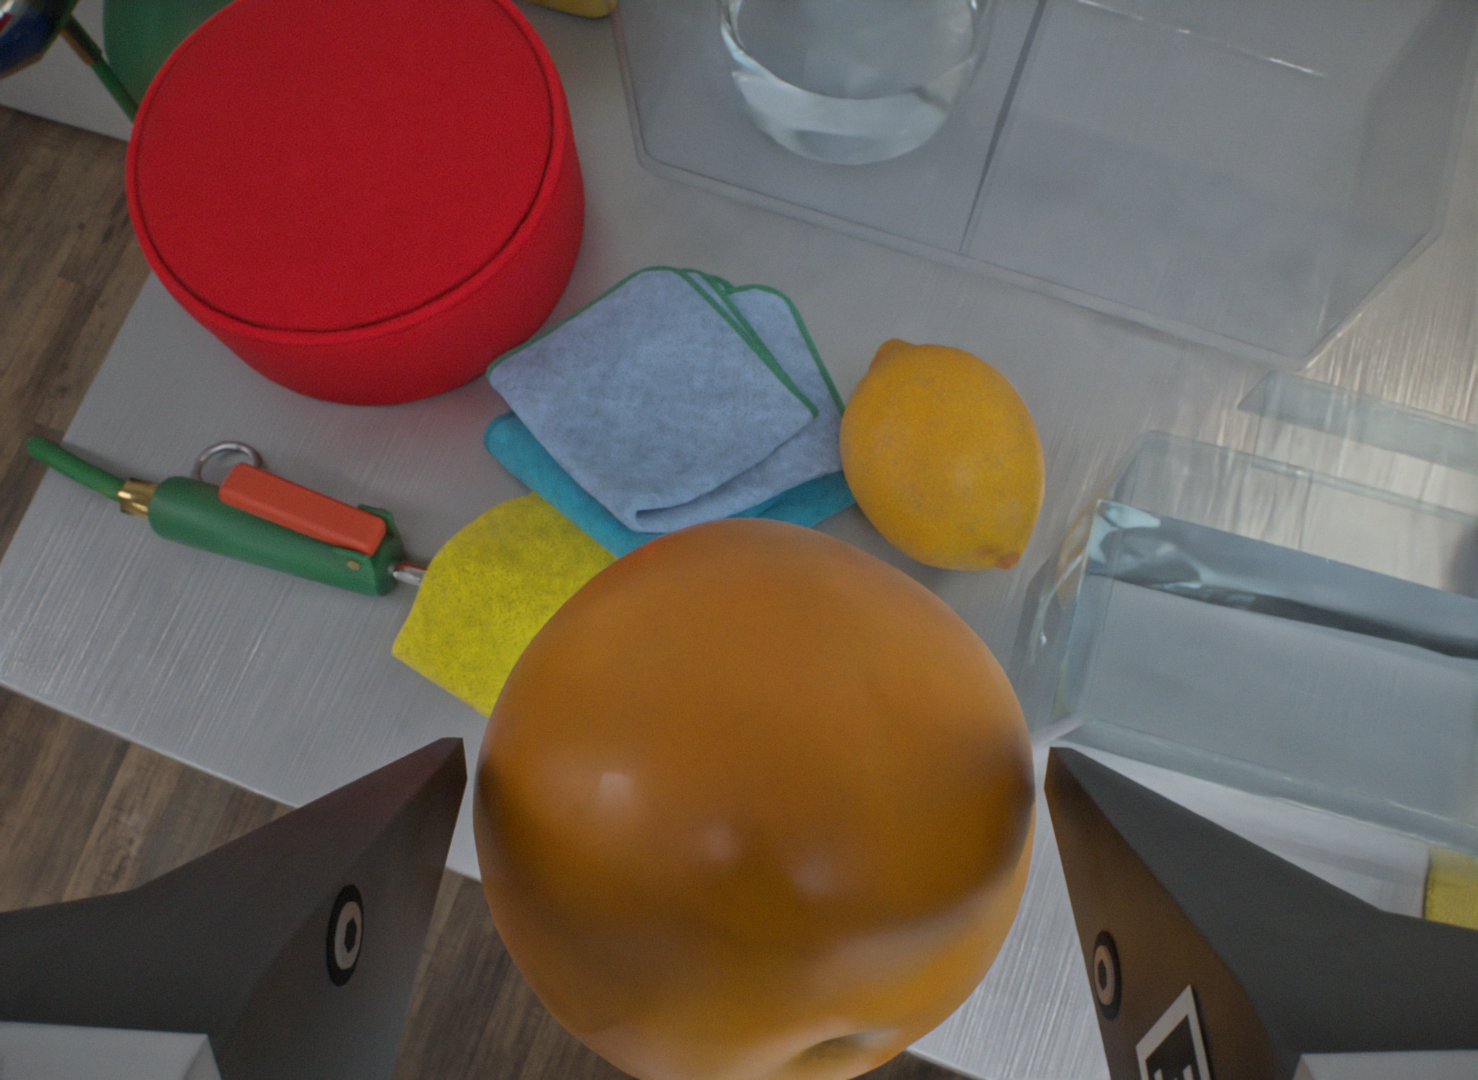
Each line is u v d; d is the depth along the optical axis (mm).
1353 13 529
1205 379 485
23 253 1560
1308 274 496
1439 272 494
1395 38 525
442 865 125
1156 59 526
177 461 494
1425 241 498
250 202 448
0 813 1367
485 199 446
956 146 518
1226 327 491
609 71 535
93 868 1346
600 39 539
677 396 475
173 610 478
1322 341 488
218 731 464
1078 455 479
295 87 460
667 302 489
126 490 468
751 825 108
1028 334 494
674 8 542
